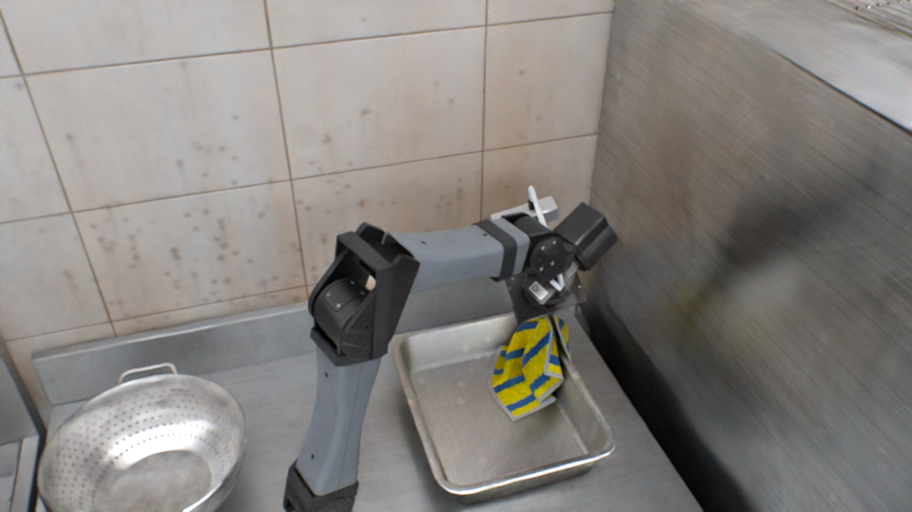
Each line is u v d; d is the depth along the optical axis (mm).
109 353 1170
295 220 1175
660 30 1015
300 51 1025
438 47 1083
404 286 785
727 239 953
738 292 950
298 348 1281
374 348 801
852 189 740
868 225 729
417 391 1225
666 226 1090
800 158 802
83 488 1023
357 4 1012
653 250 1138
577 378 1162
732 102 895
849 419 800
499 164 1232
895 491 756
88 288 1133
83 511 995
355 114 1103
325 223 1195
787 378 887
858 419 788
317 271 1243
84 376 1180
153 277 1156
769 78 826
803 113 786
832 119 749
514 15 1090
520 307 1077
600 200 1282
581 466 1071
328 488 883
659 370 1187
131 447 1132
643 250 1168
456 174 1217
